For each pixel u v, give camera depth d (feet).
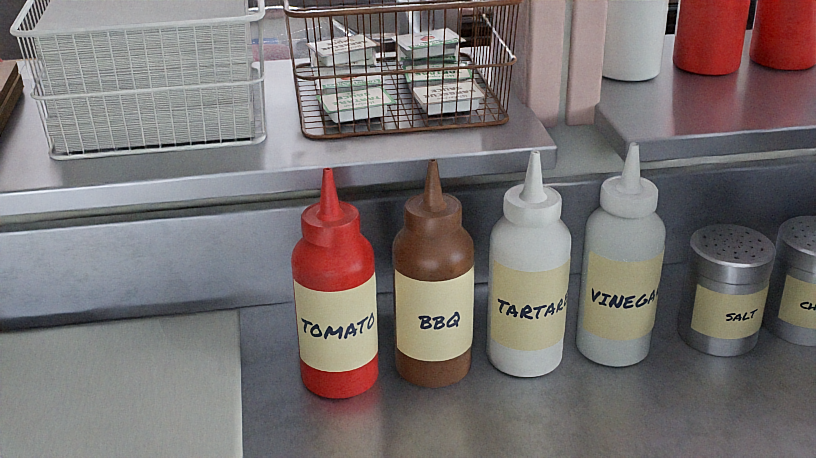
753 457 2.374
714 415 2.510
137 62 2.499
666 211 3.032
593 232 2.538
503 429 2.478
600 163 2.986
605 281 2.558
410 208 2.441
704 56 2.981
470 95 2.752
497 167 2.599
